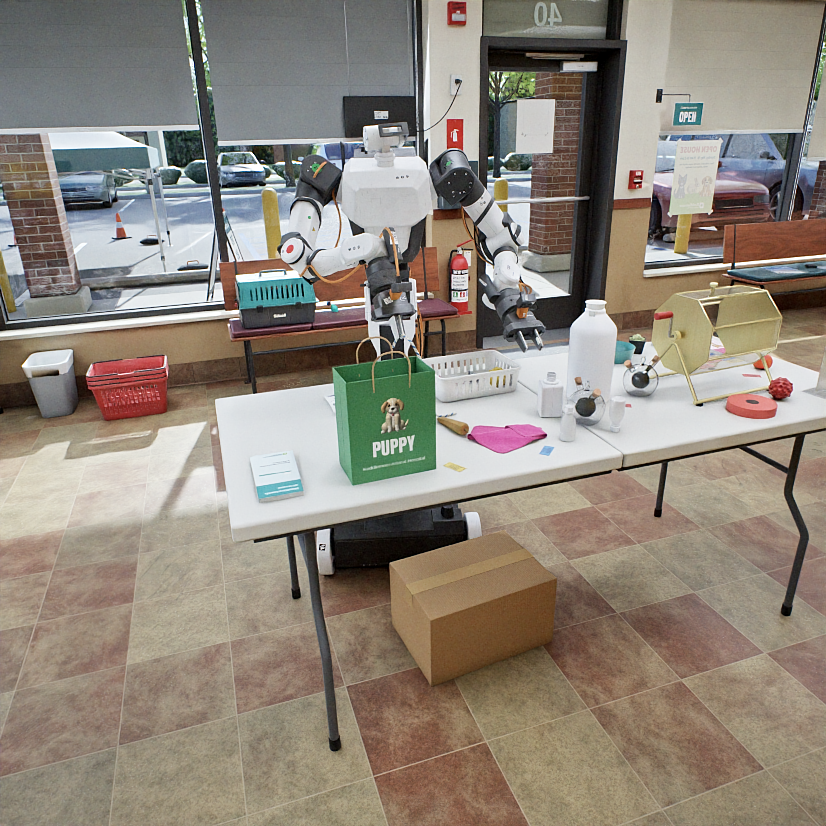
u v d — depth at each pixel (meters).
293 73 3.909
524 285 1.819
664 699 1.761
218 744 1.664
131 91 3.679
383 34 3.991
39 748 1.664
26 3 3.392
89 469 3.151
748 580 2.228
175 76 3.721
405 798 1.512
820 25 4.931
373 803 1.503
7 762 1.627
